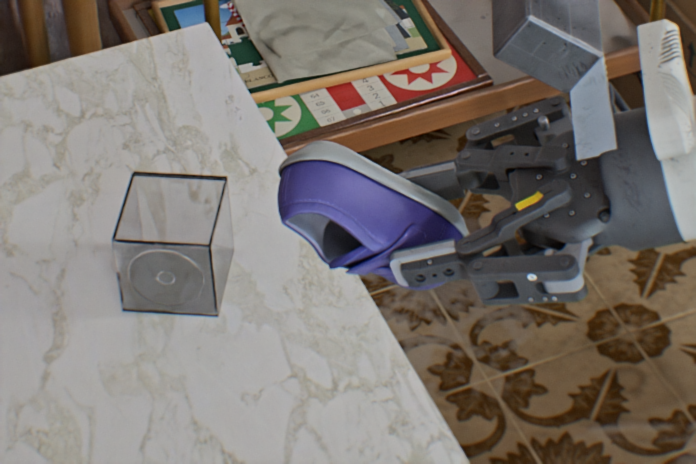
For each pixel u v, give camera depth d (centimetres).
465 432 245.7
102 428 146.5
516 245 108.0
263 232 162.4
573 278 104.3
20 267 160.3
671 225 105.6
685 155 104.5
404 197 111.2
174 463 143.6
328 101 252.8
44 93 177.8
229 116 174.2
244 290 157.2
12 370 151.4
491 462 241.8
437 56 257.0
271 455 143.8
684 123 100.6
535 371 253.2
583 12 100.5
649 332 257.7
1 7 285.8
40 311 156.3
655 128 100.8
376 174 110.7
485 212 276.9
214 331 153.8
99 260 160.6
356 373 149.8
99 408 148.1
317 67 255.4
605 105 103.7
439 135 290.2
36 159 170.7
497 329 259.2
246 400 148.1
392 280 113.6
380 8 264.2
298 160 109.9
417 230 110.3
